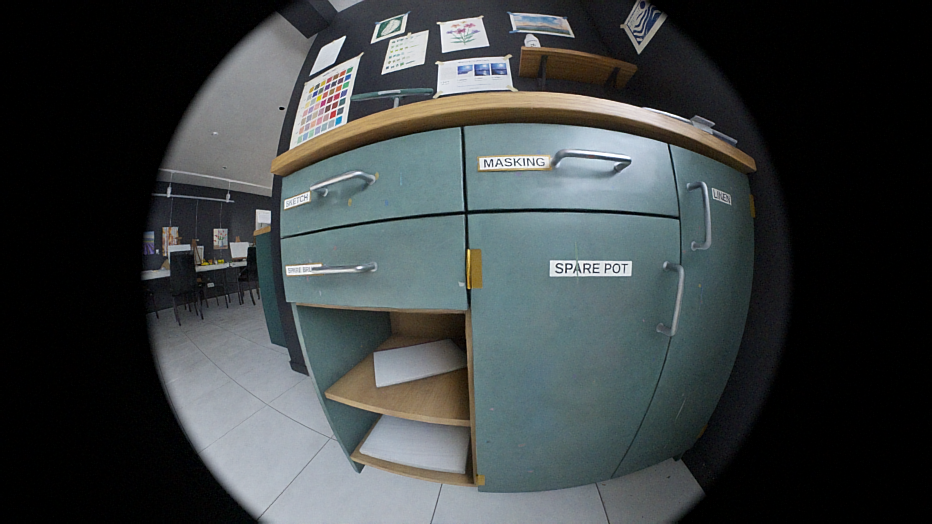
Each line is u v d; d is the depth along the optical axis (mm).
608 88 529
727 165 182
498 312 262
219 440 258
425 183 255
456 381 454
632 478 294
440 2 535
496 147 237
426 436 486
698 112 245
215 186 2366
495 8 516
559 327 254
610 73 453
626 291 236
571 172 229
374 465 374
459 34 570
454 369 502
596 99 190
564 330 254
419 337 721
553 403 268
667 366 236
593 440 268
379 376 450
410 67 623
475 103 213
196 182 1786
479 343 271
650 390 245
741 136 143
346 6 560
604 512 228
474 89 611
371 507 290
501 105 209
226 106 886
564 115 213
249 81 804
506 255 253
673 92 298
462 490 380
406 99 647
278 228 798
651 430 251
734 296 199
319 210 280
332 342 431
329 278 291
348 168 266
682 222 210
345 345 478
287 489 247
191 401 314
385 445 436
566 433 273
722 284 204
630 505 215
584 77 517
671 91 303
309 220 285
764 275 158
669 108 347
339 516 233
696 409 231
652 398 247
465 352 602
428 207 258
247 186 3109
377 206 267
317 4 390
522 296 256
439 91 627
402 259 270
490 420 285
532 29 523
